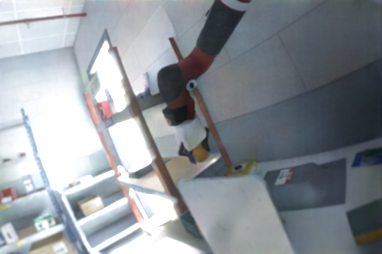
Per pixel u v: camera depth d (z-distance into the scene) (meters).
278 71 0.648
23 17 1.786
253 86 0.733
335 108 0.508
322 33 0.519
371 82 0.421
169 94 0.591
